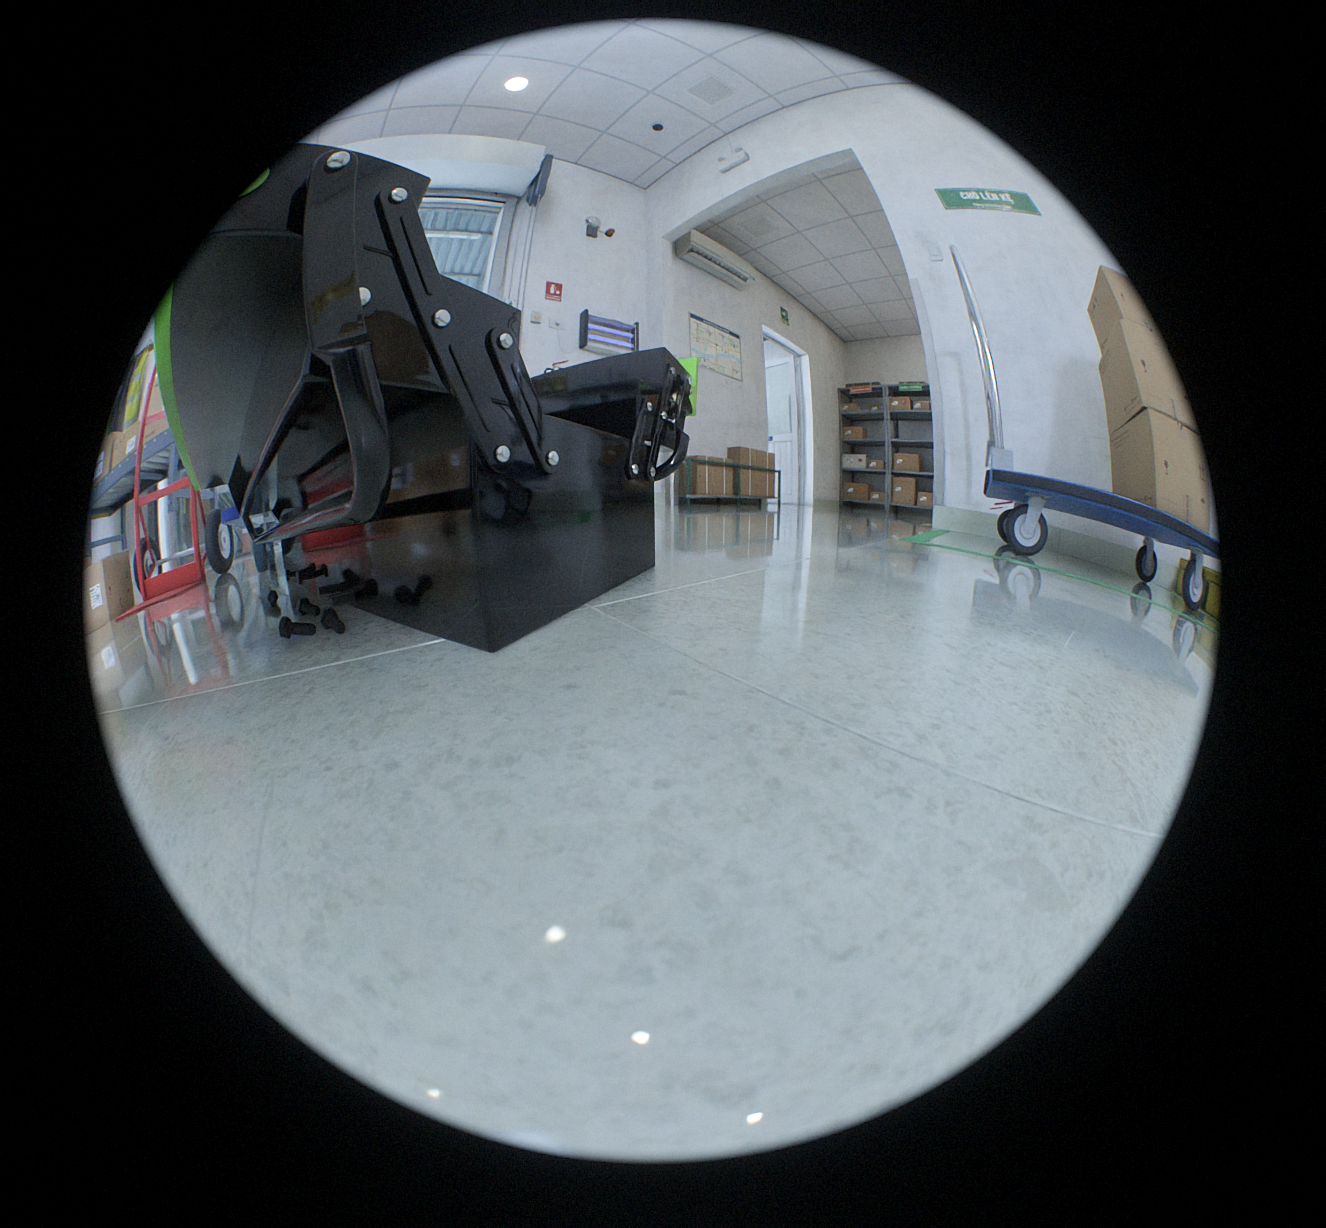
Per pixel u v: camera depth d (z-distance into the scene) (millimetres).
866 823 55
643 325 2278
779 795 68
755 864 51
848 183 1109
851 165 874
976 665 110
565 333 1944
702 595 229
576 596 202
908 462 3853
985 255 468
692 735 93
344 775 61
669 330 2210
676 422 314
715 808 67
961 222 444
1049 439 623
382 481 77
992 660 111
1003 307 552
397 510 148
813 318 3747
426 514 138
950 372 900
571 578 195
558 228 1603
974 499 980
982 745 66
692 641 157
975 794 51
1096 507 296
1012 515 507
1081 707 57
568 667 133
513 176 1023
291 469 135
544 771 78
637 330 2158
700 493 2672
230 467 165
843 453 4757
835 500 4757
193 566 377
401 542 152
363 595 189
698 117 803
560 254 1704
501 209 1347
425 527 141
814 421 4049
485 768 76
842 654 136
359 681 109
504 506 141
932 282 767
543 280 1716
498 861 50
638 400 254
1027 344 544
